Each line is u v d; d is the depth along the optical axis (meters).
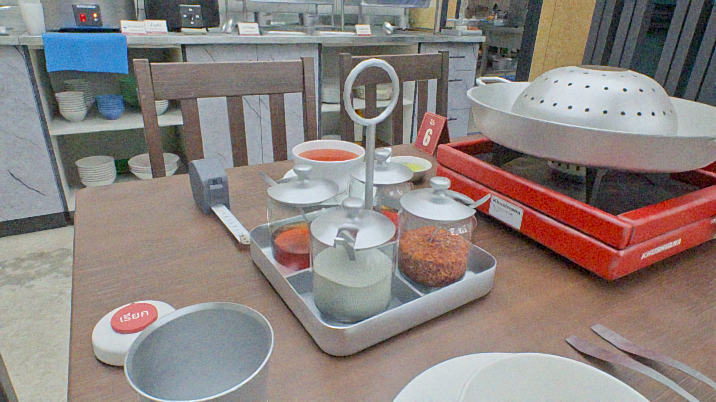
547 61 4.066
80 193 0.617
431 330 0.382
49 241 1.948
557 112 0.497
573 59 4.232
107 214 0.561
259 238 0.484
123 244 0.495
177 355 0.269
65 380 1.252
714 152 0.443
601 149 0.434
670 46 1.682
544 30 3.902
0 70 1.704
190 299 0.409
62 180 1.974
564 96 0.498
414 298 0.390
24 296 1.591
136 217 0.557
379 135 3.134
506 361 0.272
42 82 1.940
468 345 0.366
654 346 0.373
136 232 0.521
